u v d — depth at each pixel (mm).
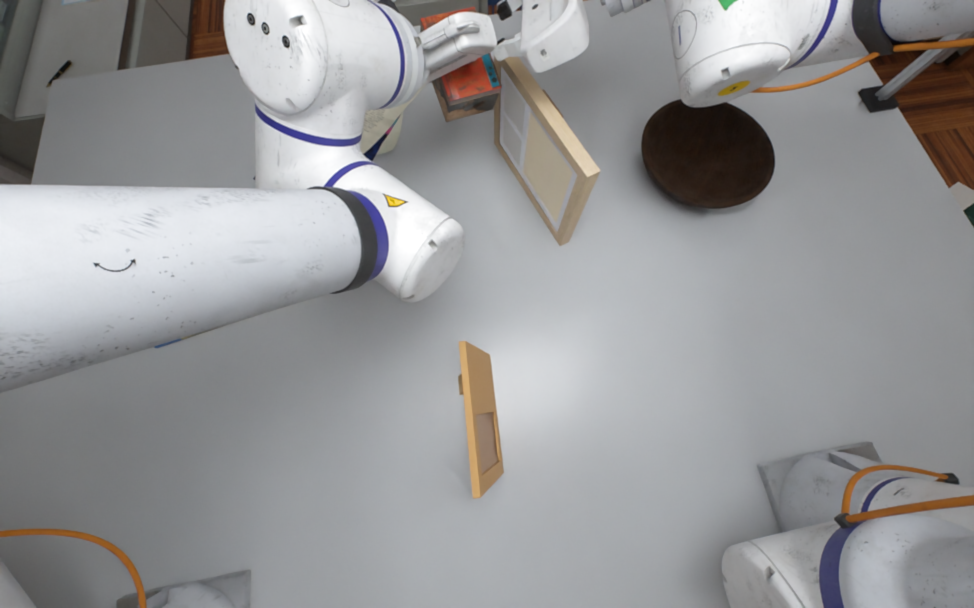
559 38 421
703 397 641
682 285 701
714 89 390
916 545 282
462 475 610
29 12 1575
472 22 399
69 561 581
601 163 782
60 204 154
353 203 296
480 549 579
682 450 617
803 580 335
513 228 740
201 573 574
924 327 672
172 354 675
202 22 2097
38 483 614
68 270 147
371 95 368
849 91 829
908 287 694
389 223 326
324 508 598
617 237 732
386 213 327
